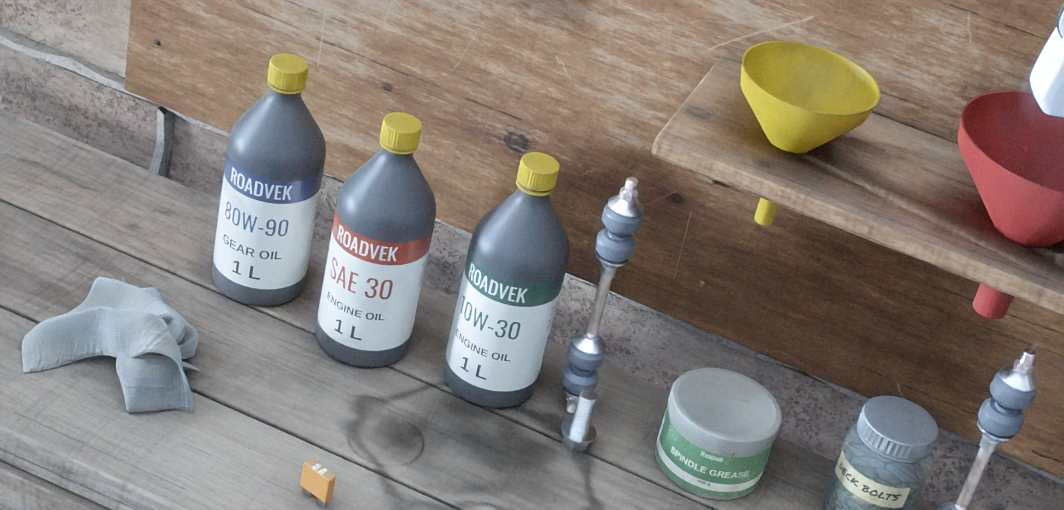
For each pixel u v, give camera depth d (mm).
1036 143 1459
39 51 1927
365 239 1584
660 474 1629
